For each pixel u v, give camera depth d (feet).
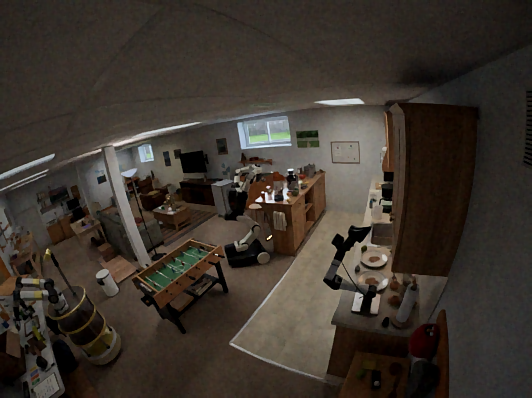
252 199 17.631
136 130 6.122
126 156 28.207
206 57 1.472
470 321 1.282
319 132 14.055
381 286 4.384
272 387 4.716
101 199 25.210
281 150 16.151
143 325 7.399
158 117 4.609
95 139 4.638
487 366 0.688
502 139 1.061
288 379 4.915
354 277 5.006
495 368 0.584
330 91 4.729
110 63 0.976
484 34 0.576
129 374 4.965
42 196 15.451
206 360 5.865
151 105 2.912
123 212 10.039
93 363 4.850
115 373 4.874
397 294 4.028
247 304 8.438
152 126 6.449
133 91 1.837
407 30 0.923
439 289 2.550
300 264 10.517
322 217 14.997
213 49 1.325
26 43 0.358
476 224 1.671
